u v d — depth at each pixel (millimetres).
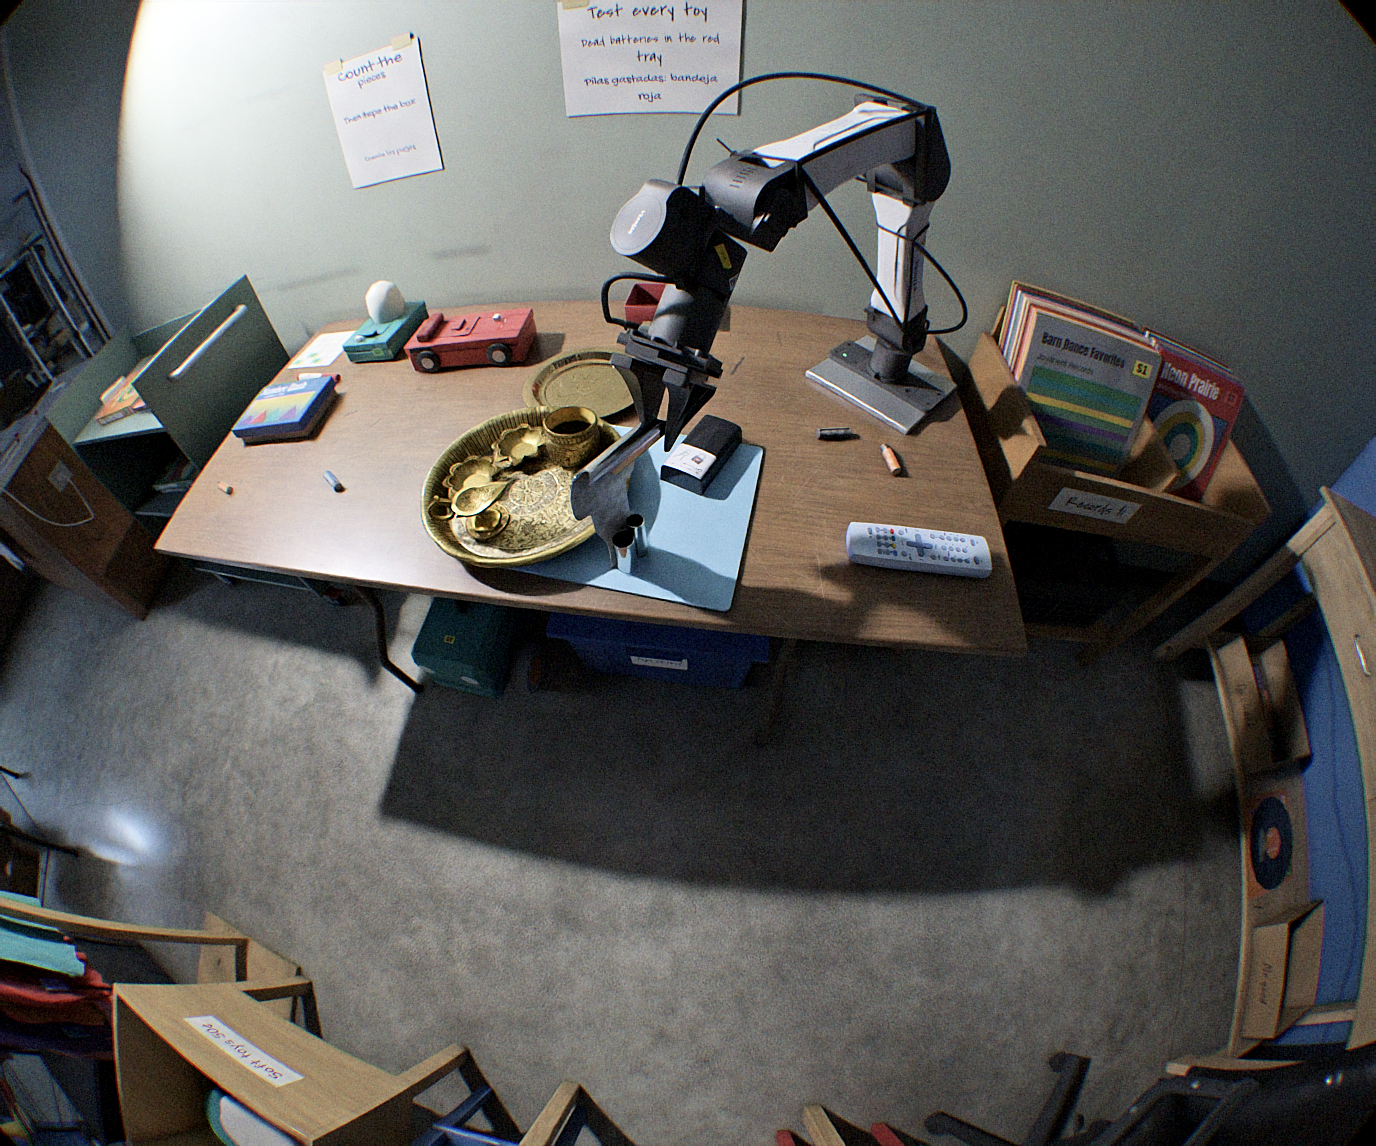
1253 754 829
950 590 573
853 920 981
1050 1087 641
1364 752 389
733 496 647
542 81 566
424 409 774
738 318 895
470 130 638
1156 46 255
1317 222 298
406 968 901
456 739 1229
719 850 1087
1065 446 814
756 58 516
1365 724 406
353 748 1203
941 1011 831
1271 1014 353
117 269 737
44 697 1170
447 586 587
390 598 1460
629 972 932
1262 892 641
